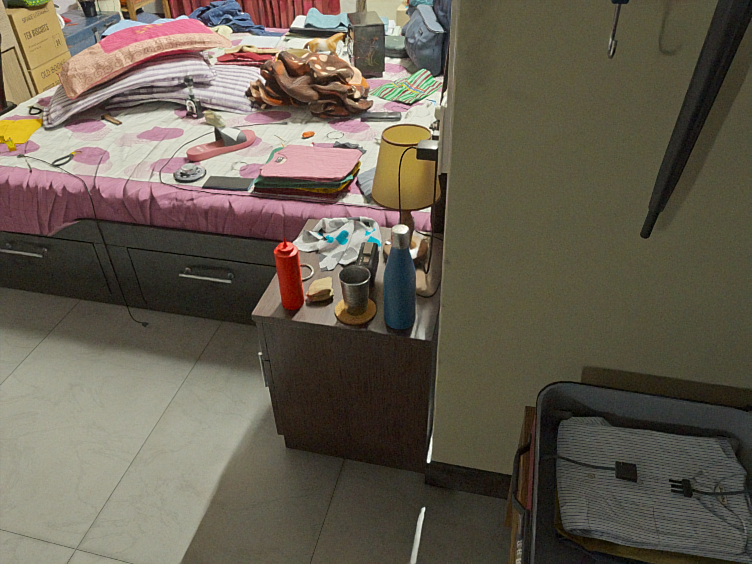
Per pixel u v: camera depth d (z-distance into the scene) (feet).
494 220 3.710
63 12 14.588
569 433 3.859
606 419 4.074
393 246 4.232
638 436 3.818
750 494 3.728
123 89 7.957
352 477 5.570
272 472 5.632
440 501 5.355
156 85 8.053
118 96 8.345
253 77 8.639
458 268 3.992
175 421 6.131
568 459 3.649
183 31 8.188
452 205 3.715
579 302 3.928
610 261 3.691
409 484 5.498
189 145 7.426
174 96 8.240
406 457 5.490
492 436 4.931
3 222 7.077
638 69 2.994
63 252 7.205
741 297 3.625
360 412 5.253
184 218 6.518
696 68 2.764
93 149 7.429
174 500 5.422
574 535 3.430
